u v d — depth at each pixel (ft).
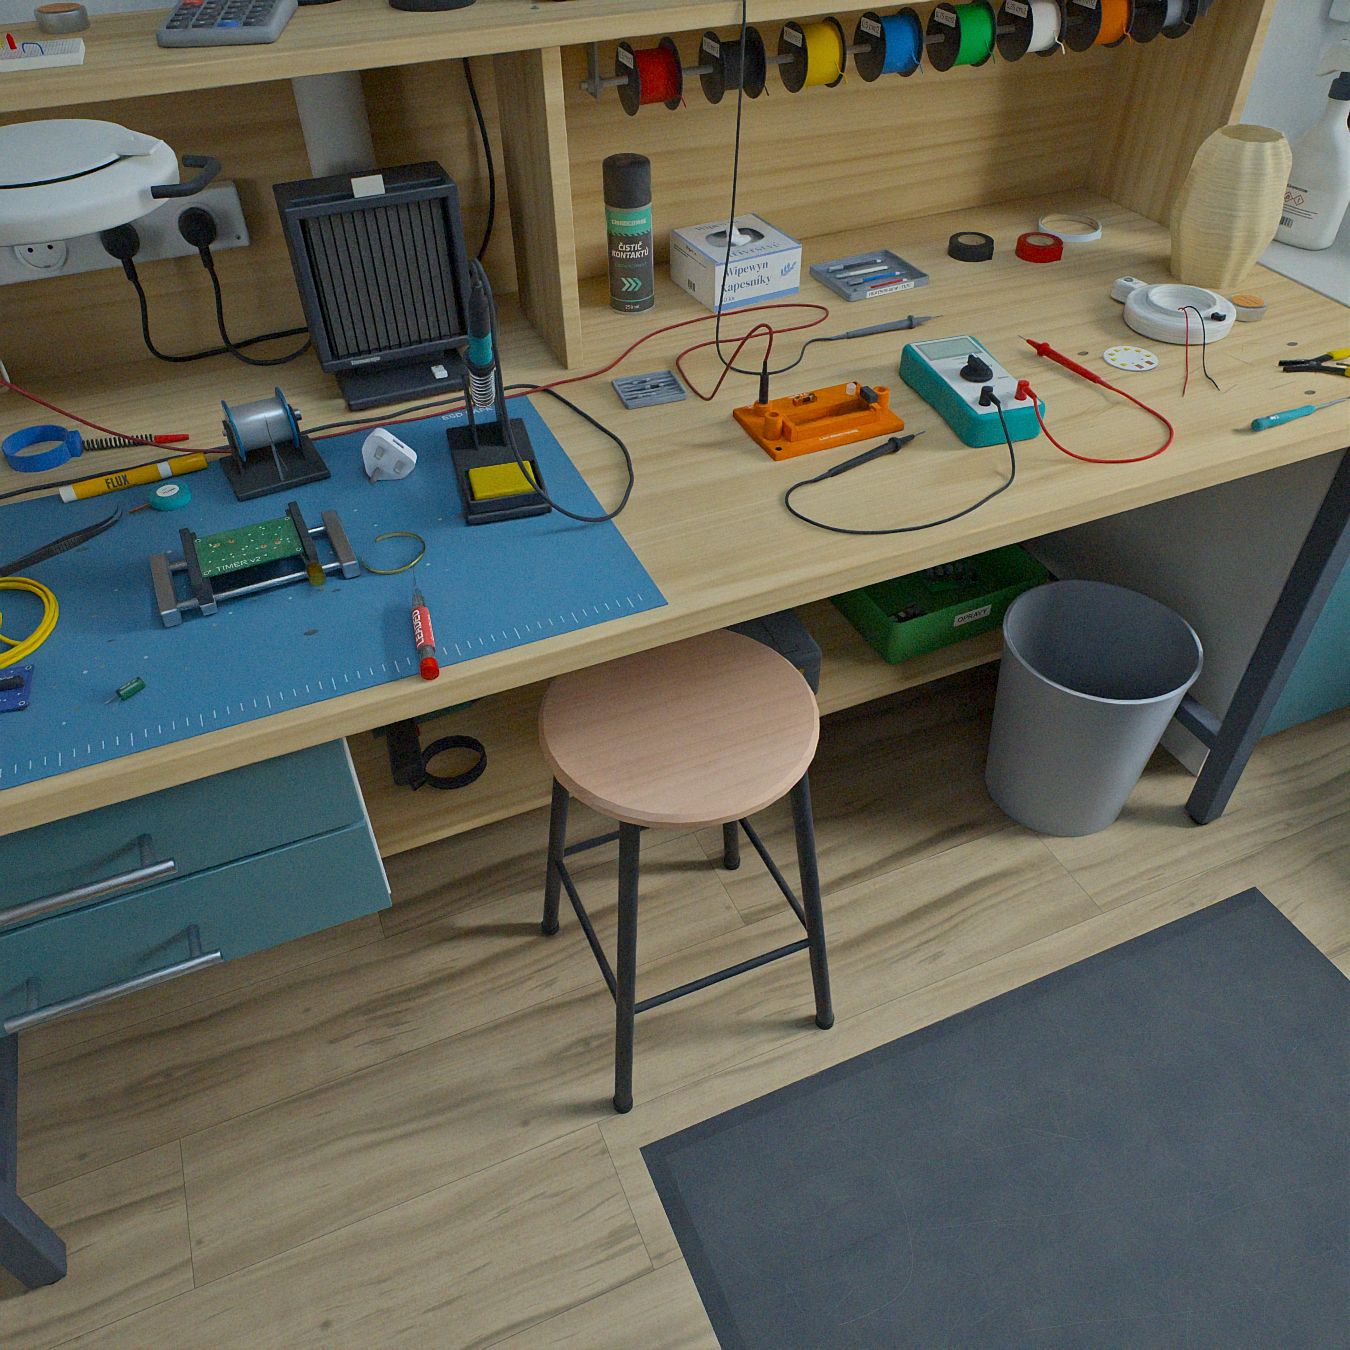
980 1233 4.267
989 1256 4.205
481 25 3.277
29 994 2.986
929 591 6.219
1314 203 4.720
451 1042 4.907
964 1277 4.152
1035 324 4.342
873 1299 4.101
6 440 3.673
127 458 3.695
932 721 6.345
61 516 3.434
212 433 3.809
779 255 4.429
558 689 4.085
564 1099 4.705
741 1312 4.074
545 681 5.727
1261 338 4.228
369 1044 4.905
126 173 2.275
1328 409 3.826
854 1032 4.916
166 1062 4.855
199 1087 4.767
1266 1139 4.521
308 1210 4.381
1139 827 5.752
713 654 4.217
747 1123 4.600
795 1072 4.781
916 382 3.924
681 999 5.049
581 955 5.228
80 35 3.253
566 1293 4.145
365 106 3.829
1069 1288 4.119
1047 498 3.446
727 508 3.429
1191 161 4.825
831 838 5.726
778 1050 4.857
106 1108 4.703
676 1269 4.202
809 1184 4.413
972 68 4.826
